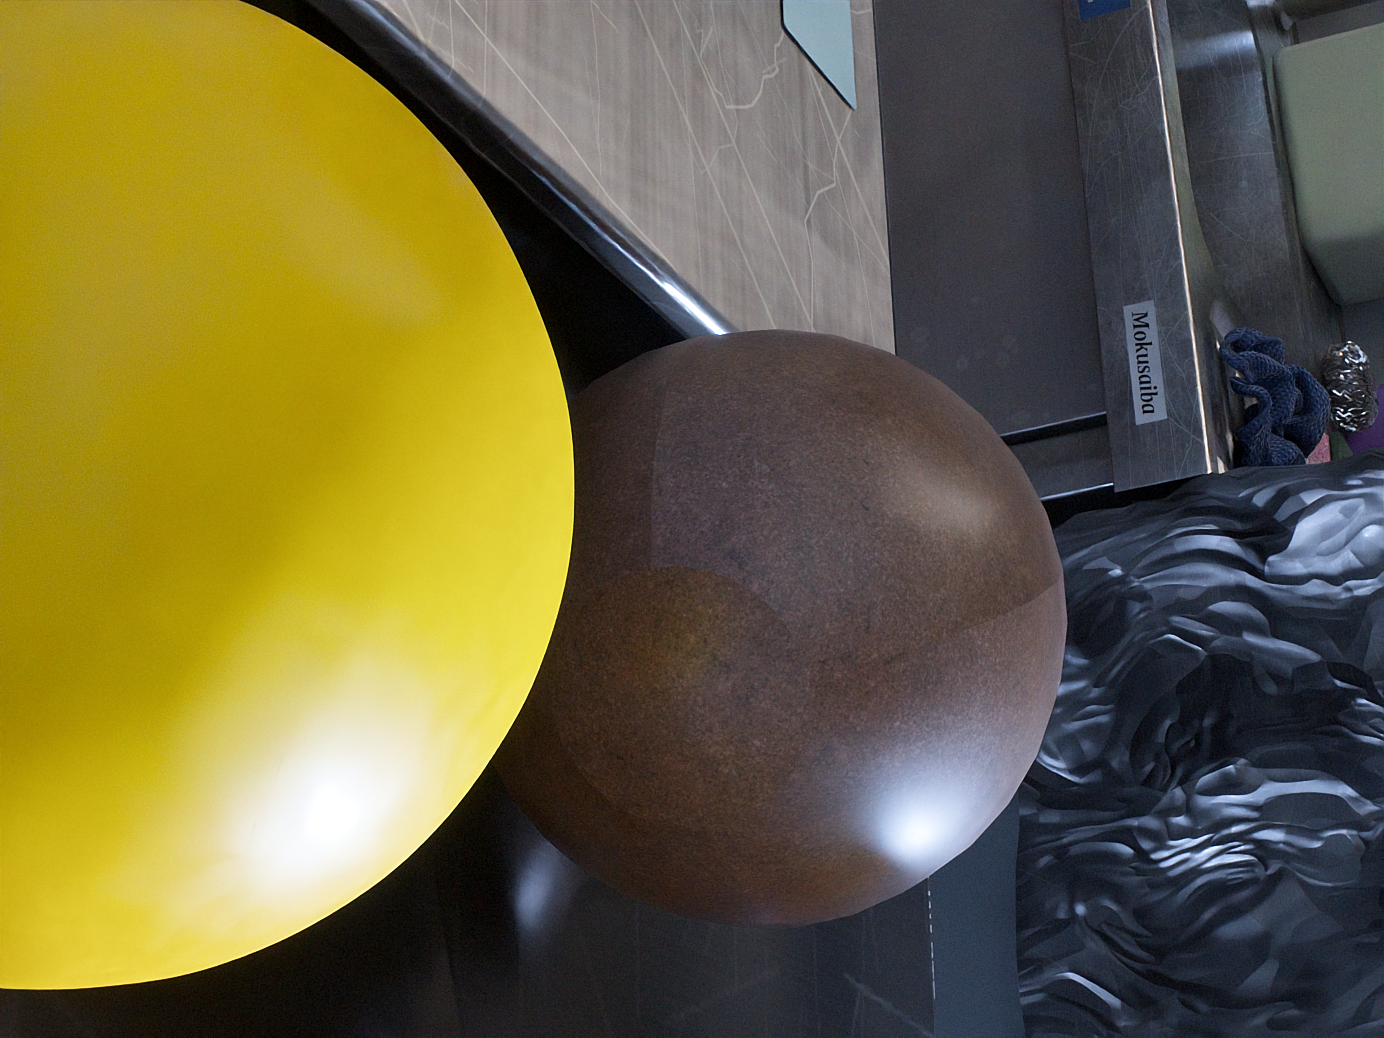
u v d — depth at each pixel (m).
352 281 0.123
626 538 0.211
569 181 0.249
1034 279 1.410
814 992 0.308
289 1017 0.206
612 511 0.213
